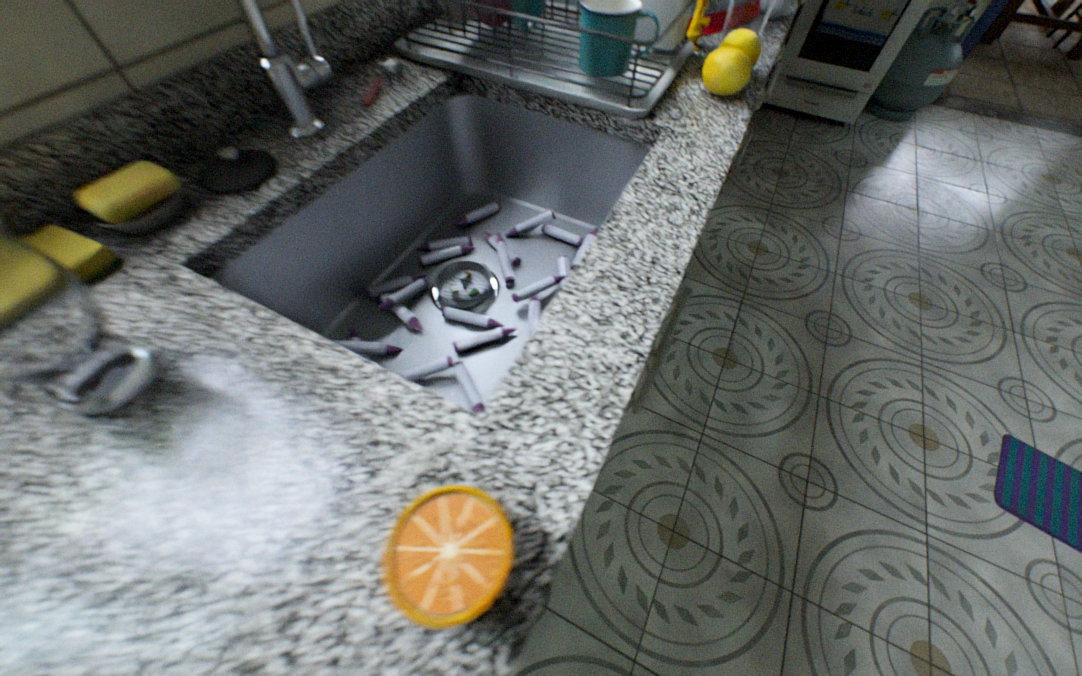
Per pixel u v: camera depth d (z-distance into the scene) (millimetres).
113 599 252
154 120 468
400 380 343
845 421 1290
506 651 242
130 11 432
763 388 1351
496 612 253
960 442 1258
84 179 435
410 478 297
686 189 499
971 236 1802
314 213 530
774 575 1045
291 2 485
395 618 250
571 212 757
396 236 678
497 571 235
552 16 727
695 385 1352
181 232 438
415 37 714
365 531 277
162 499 286
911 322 1521
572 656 944
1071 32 2905
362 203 593
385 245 662
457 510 253
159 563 264
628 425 1268
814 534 1102
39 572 260
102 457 301
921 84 2156
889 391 1354
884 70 2009
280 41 554
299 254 531
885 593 1027
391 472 300
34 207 411
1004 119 2394
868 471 1201
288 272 526
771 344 1452
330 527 278
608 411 331
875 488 1174
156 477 294
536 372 350
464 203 790
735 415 1294
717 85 607
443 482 296
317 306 584
